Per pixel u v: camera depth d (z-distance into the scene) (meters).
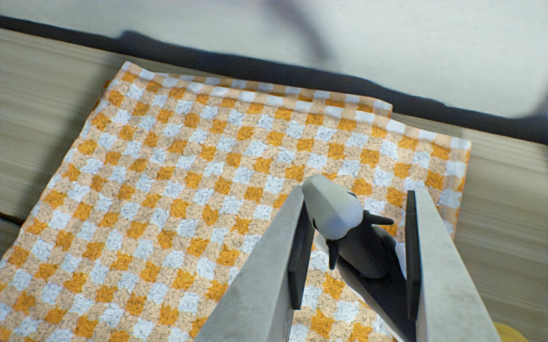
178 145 0.281
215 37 0.326
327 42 0.289
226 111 0.287
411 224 0.116
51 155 0.315
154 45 0.363
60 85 0.344
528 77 0.255
